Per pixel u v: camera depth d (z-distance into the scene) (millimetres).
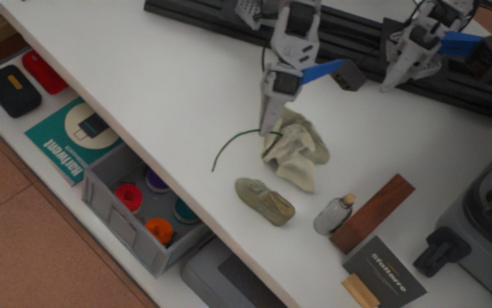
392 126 1103
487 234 899
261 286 1468
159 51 1085
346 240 946
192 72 1078
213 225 981
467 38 751
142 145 999
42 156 1618
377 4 1226
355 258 910
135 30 1095
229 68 1095
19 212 1740
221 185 993
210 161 1008
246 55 1114
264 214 971
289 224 984
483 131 1134
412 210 1035
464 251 947
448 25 803
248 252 952
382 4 1228
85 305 1661
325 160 1034
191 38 1109
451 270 999
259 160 1025
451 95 1133
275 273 944
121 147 1467
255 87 1087
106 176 1541
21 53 1767
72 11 1089
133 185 1555
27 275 1669
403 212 1030
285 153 1001
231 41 1122
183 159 1001
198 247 1585
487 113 1142
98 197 1491
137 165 1655
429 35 742
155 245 1386
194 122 1035
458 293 983
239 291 1454
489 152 1115
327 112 1091
